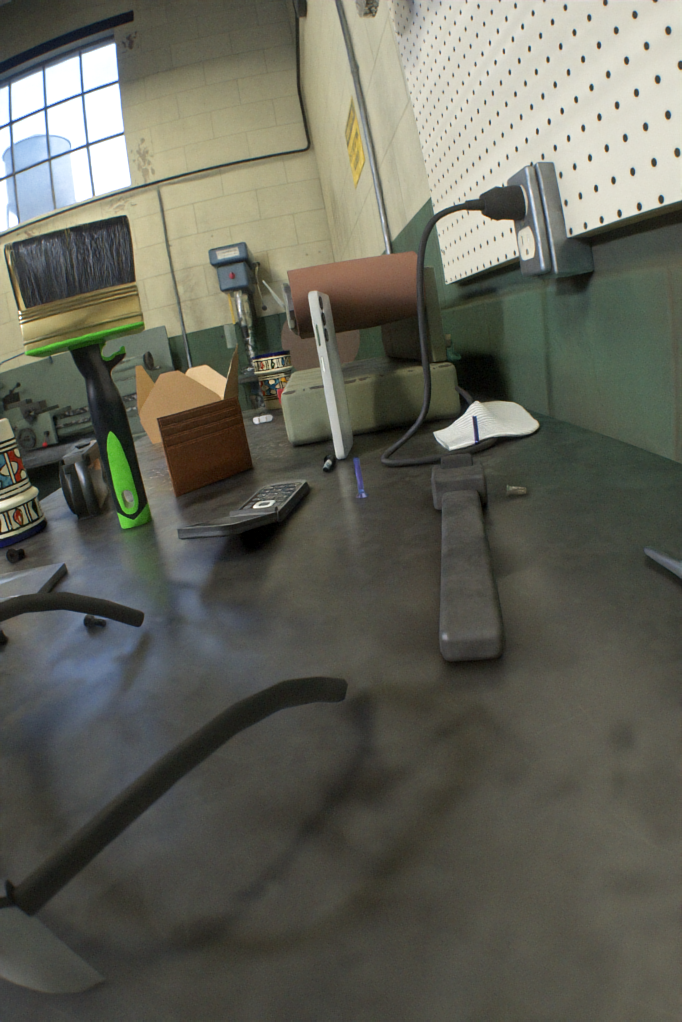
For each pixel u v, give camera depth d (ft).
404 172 3.052
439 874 0.318
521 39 1.073
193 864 0.354
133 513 1.338
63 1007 0.206
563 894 0.272
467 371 2.759
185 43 8.057
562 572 0.721
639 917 0.231
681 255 0.906
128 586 0.960
